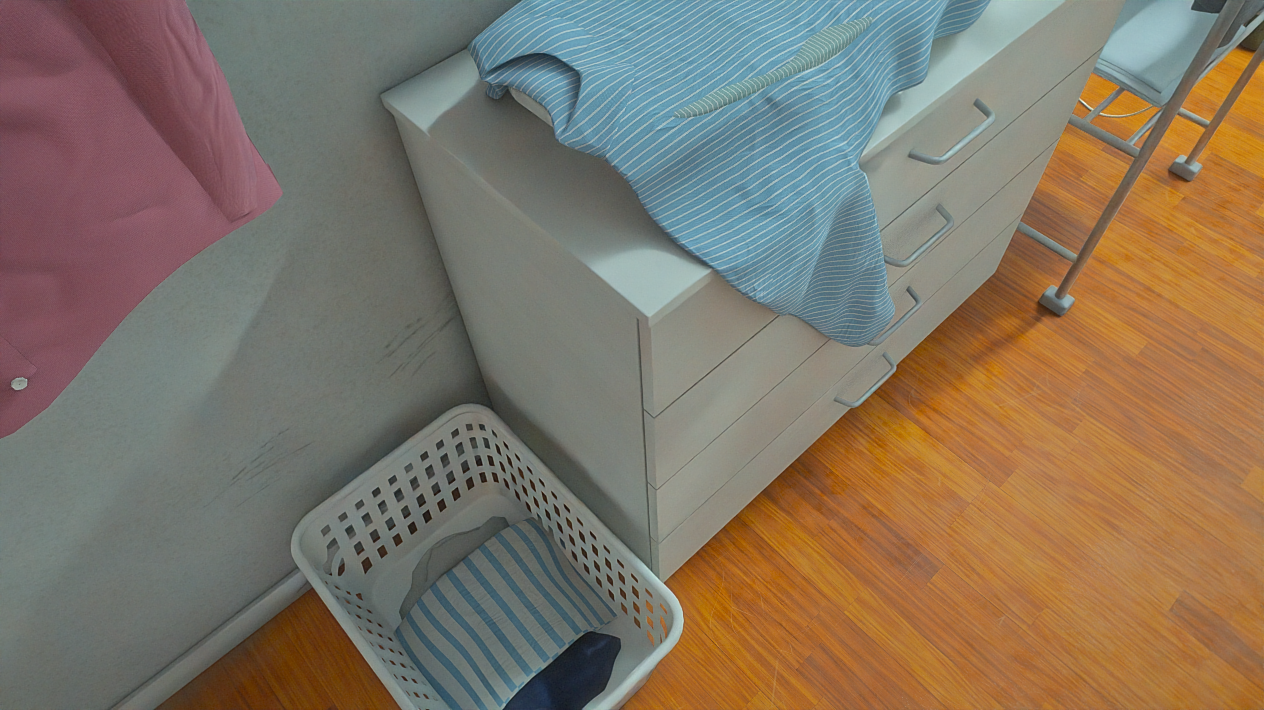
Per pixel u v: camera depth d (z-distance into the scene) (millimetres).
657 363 849
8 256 538
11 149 501
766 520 1517
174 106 566
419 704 1167
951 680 1348
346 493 1293
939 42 982
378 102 963
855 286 1081
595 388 1019
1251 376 1666
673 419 974
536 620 1346
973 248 1497
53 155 522
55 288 575
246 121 862
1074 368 1688
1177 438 1590
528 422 1393
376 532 1503
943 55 967
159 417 1015
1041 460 1571
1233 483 1533
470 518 1529
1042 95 1226
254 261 976
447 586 1375
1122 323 1750
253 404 1114
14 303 560
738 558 1477
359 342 1187
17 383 590
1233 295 1786
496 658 1314
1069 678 1344
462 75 968
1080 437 1597
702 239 798
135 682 1293
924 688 1342
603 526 1247
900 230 1140
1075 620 1397
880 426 1623
